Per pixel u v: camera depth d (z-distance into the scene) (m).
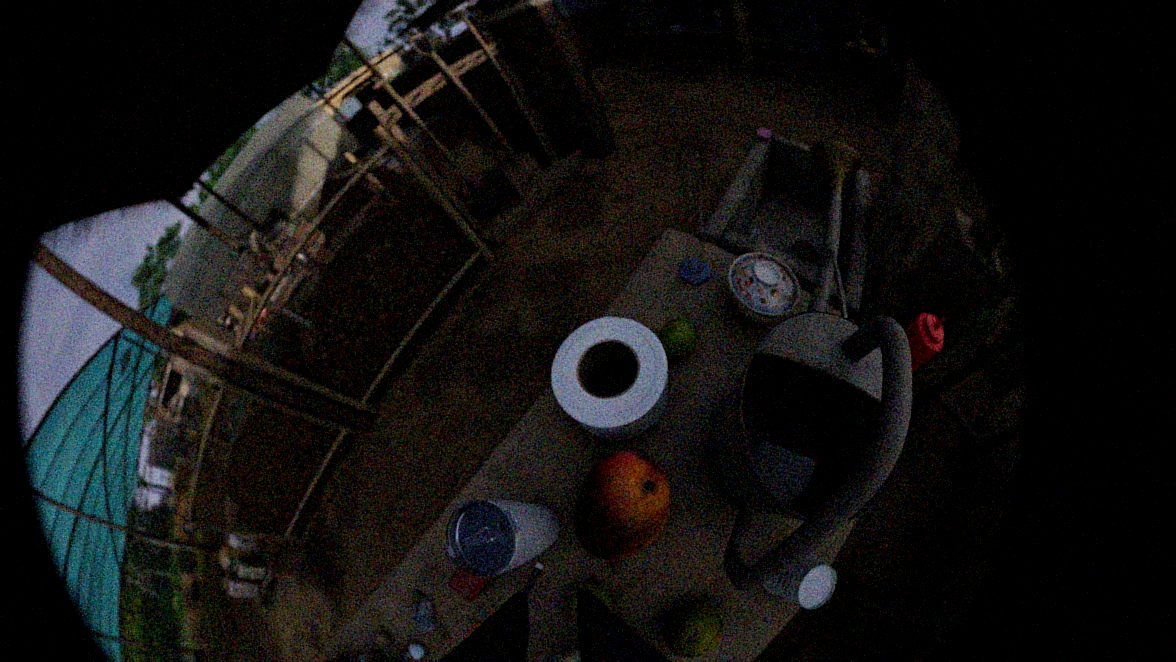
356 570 1.335
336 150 4.353
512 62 1.230
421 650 0.400
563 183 1.739
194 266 3.358
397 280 1.405
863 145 0.764
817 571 0.170
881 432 0.077
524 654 0.079
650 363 0.352
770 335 0.202
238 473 1.163
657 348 0.355
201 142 1.446
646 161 1.522
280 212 3.394
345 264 1.171
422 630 0.422
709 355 0.417
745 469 0.206
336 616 1.270
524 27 0.926
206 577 2.432
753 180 0.693
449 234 1.459
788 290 0.314
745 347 0.393
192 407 6.546
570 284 1.405
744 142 1.248
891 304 0.616
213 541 2.596
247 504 1.266
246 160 3.261
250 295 1.438
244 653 1.638
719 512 0.331
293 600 1.494
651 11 1.816
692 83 1.734
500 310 1.536
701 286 0.461
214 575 2.167
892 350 0.082
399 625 0.457
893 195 0.252
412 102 1.036
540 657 0.341
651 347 0.359
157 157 0.799
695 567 0.315
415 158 1.272
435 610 0.444
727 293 0.434
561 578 0.389
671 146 1.486
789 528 0.271
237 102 1.411
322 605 1.347
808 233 0.747
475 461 1.274
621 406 0.350
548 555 0.412
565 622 0.356
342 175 3.059
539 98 1.457
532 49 1.070
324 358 1.324
